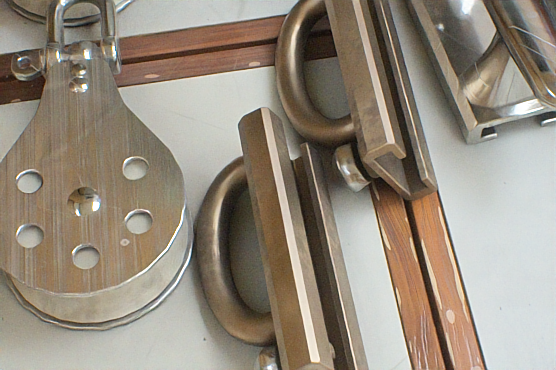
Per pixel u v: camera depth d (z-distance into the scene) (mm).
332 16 416
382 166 393
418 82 448
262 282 403
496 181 423
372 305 397
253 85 449
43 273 372
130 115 405
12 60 436
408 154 420
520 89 420
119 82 451
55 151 397
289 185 377
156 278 397
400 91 425
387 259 407
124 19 469
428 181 406
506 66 410
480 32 443
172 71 454
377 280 402
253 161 380
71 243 377
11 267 373
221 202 405
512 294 398
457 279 401
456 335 390
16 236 379
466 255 407
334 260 388
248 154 383
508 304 396
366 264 406
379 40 449
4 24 469
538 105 424
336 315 386
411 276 402
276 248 361
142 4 473
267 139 381
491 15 402
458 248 408
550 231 411
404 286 400
